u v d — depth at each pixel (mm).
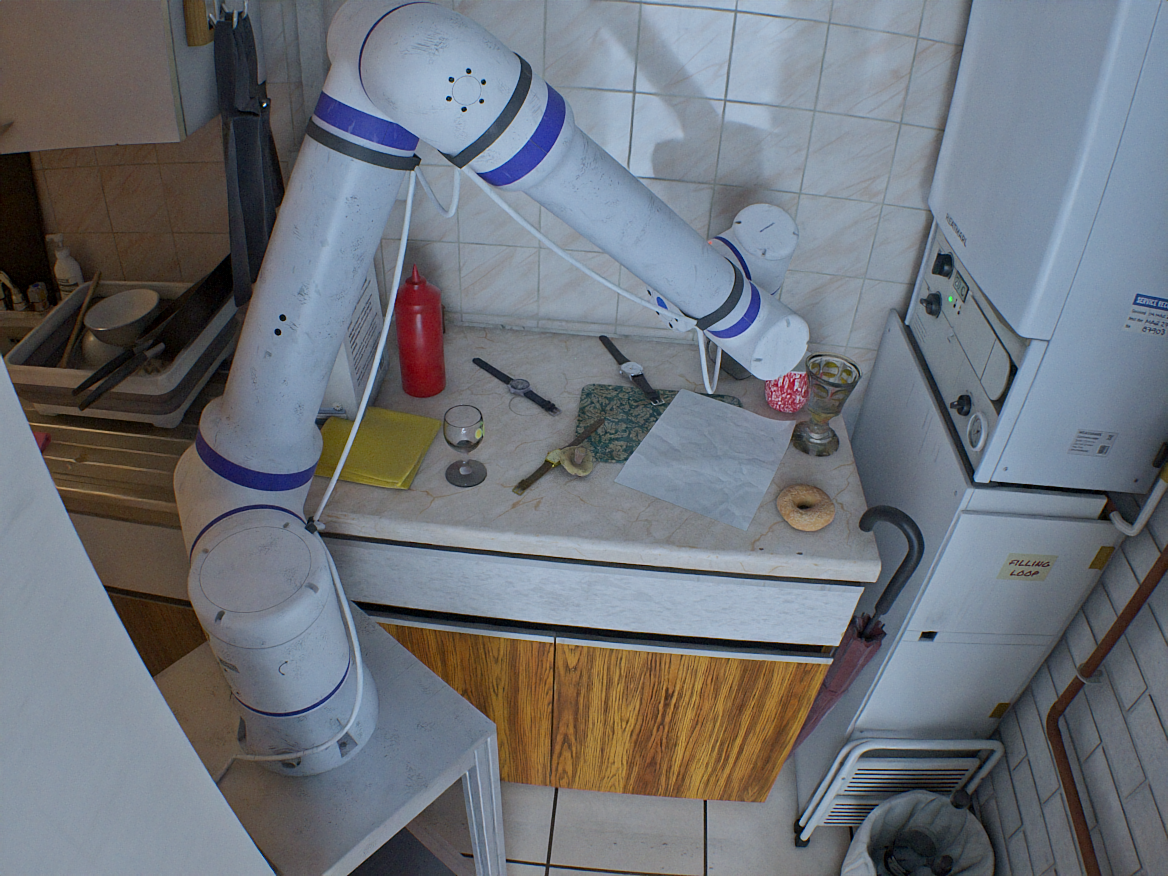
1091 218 814
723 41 1209
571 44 1235
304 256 813
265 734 900
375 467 1222
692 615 1248
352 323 1230
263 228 1241
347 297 864
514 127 690
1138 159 761
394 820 907
